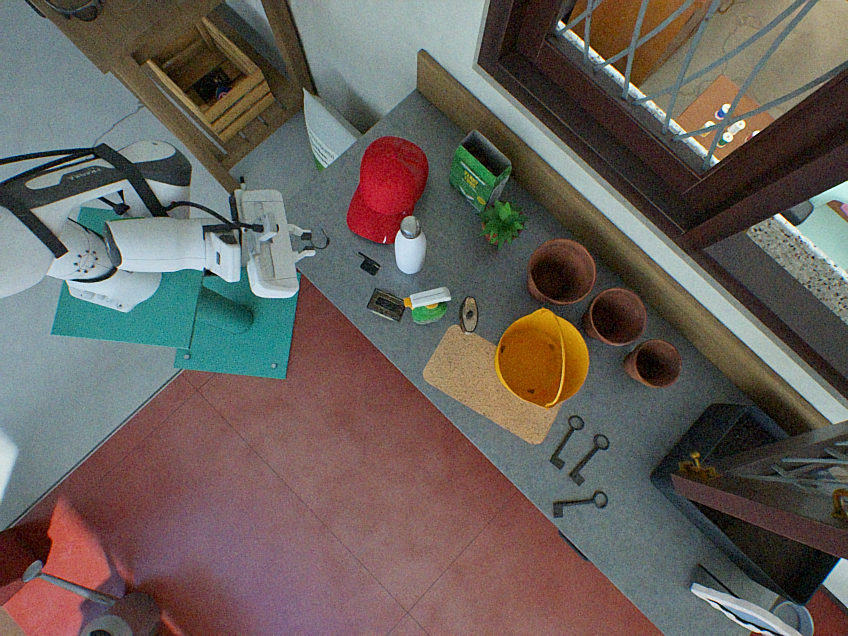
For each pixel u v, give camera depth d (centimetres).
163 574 174.5
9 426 180.3
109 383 184.4
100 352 186.1
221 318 161.7
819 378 94.2
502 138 109.6
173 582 174.2
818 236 123.8
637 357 112.9
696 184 88.2
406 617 175.8
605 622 178.5
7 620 169.9
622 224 103.2
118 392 184.0
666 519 108.0
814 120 64.4
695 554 107.1
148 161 69.8
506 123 107.5
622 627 178.5
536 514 183.6
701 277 96.5
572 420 110.6
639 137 90.1
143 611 165.2
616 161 94.3
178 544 176.3
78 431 181.1
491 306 114.1
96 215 119.1
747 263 92.1
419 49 111.5
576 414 110.9
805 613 177.6
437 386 110.3
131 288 110.2
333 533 179.3
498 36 90.5
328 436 184.9
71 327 114.4
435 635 175.3
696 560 106.9
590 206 105.4
